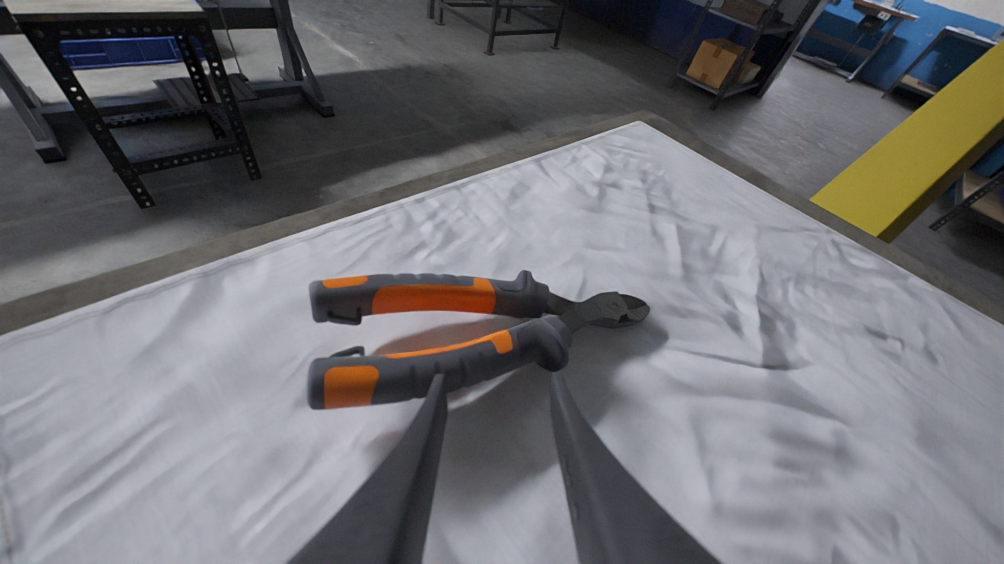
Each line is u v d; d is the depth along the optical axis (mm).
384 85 2075
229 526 130
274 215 1262
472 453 162
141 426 144
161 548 123
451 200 276
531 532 147
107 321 167
